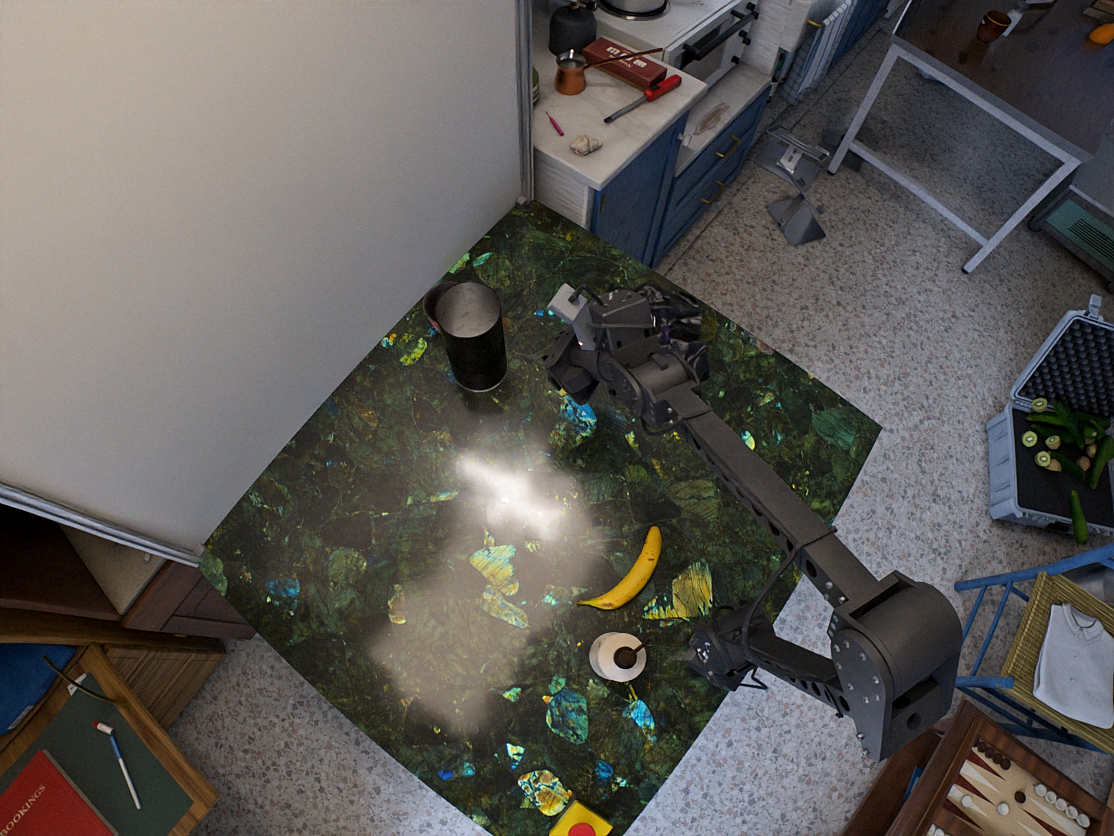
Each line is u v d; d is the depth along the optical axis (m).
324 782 1.522
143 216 0.519
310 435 1.042
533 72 1.148
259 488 1.007
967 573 1.734
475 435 1.044
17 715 0.900
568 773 0.856
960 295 2.113
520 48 0.859
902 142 2.415
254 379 0.853
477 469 1.024
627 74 1.225
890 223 2.226
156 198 0.520
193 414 0.773
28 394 0.500
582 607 0.946
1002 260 2.191
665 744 0.871
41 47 0.344
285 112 0.596
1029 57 1.611
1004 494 1.732
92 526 0.672
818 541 0.483
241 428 0.892
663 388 0.679
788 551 0.512
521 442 1.041
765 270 2.120
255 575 0.955
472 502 1.004
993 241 1.934
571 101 1.228
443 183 0.958
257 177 0.626
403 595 0.950
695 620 0.939
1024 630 1.241
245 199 0.632
